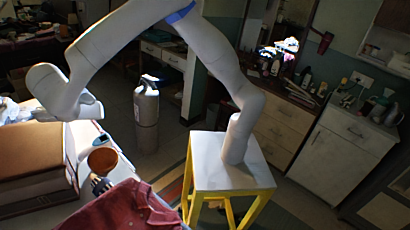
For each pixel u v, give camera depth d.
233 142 0.727
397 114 1.059
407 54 1.114
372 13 1.172
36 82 0.289
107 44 0.324
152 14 0.337
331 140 1.344
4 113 0.684
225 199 1.282
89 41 0.308
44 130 0.554
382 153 1.115
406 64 1.038
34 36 2.644
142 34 2.875
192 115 2.137
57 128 0.573
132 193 0.560
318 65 1.593
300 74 1.642
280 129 1.616
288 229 1.355
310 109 1.378
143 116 1.502
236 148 0.739
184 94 1.991
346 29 1.331
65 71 2.835
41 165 0.466
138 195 0.558
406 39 1.088
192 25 0.448
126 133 1.943
